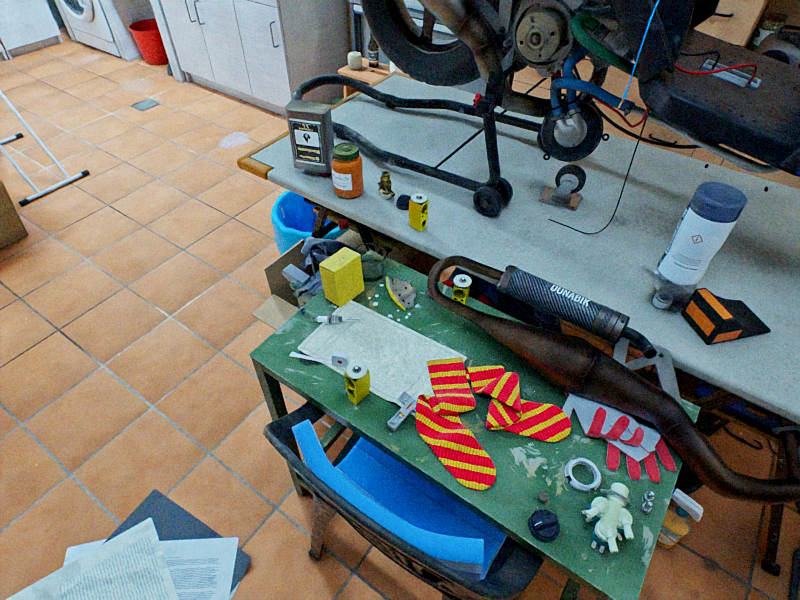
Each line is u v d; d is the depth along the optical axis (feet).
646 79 3.115
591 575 2.513
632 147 5.090
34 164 9.420
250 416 5.717
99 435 5.538
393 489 3.665
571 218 4.252
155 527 4.858
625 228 4.161
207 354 6.330
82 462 5.318
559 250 3.960
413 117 5.515
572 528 2.671
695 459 2.825
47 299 6.980
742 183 4.643
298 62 9.904
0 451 5.400
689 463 2.864
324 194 4.476
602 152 5.017
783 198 4.478
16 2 12.502
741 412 3.976
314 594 4.469
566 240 4.047
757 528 4.890
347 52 10.940
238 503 5.028
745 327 3.236
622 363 3.269
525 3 3.554
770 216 4.290
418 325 3.662
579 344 3.117
